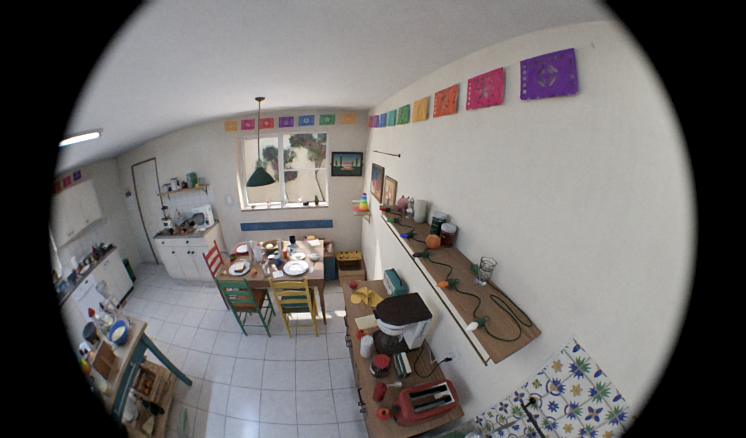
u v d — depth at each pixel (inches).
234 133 80.13
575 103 8.92
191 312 68.58
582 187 10.62
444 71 28.49
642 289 4.02
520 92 14.68
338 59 29.18
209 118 63.06
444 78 29.09
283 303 64.33
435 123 35.18
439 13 12.43
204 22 7.60
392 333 33.52
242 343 63.92
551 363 11.72
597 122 7.32
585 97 7.54
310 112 87.23
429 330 40.74
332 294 102.83
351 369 63.31
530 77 12.56
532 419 9.57
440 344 35.67
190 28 7.10
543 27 7.34
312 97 60.58
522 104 15.46
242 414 35.76
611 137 6.37
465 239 29.64
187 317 64.73
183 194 82.50
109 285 36.14
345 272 105.51
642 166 3.92
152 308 57.68
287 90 48.12
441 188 35.87
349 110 90.71
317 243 93.46
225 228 99.99
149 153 61.99
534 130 14.95
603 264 8.51
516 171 18.76
